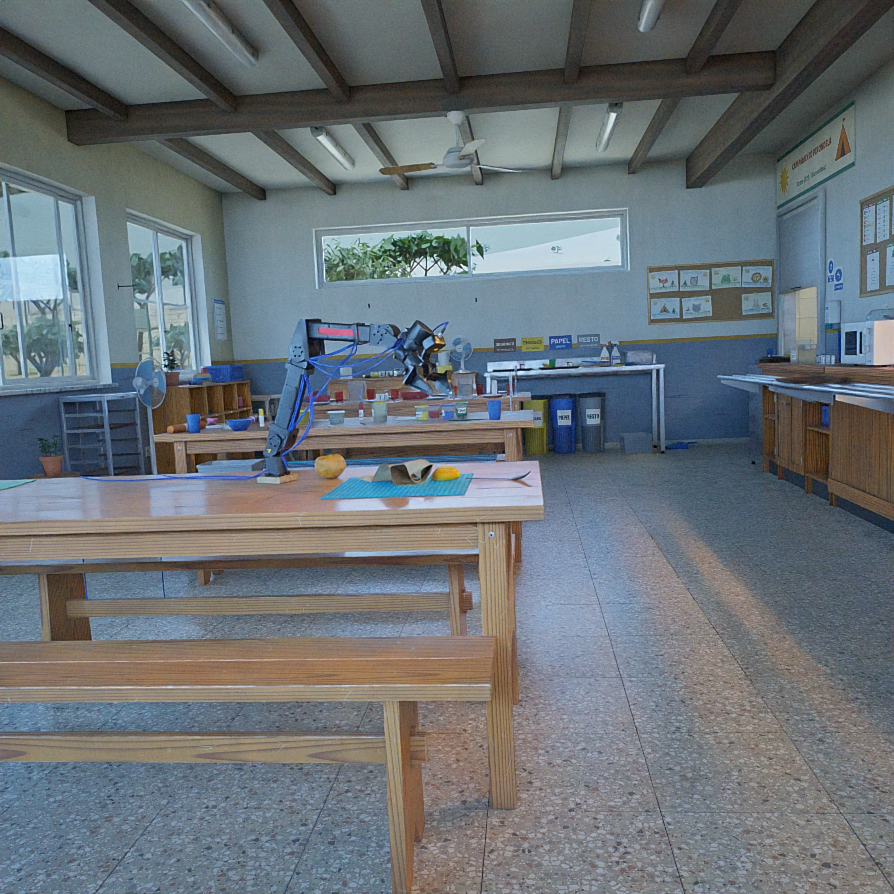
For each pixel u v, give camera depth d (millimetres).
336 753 1748
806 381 4773
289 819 1956
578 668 2799
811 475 5652
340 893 1674
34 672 1748
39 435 5538
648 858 1738
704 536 4642
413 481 2222
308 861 1787
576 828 1861
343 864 1770
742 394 8768
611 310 8805
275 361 9232
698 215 8607
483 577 1891
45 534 1997
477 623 3323
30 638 3415
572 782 2060
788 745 2194
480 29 4891
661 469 7268
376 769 2175
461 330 8987
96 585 4224
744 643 2955
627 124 7118
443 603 2769
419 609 2779
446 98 5714
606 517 5303
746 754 2157
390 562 2641
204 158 7309
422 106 5741
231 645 1857
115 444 6550
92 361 6487
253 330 9217
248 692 1618
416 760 1731
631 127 7221
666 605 3435
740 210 8561
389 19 4683
